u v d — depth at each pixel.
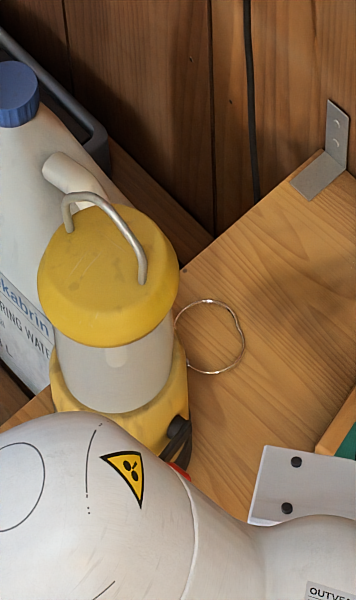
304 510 0.821
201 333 1.243
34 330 1.394
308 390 1.211
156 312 1.022
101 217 1.045
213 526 0.625
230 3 1.340
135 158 1.648
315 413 1.200
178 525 0.601
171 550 0.595
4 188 1.338
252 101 1.266
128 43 1.528
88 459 0.579
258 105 1.390
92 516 0.571
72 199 1.009
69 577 0.569
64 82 1.694
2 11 1.730
